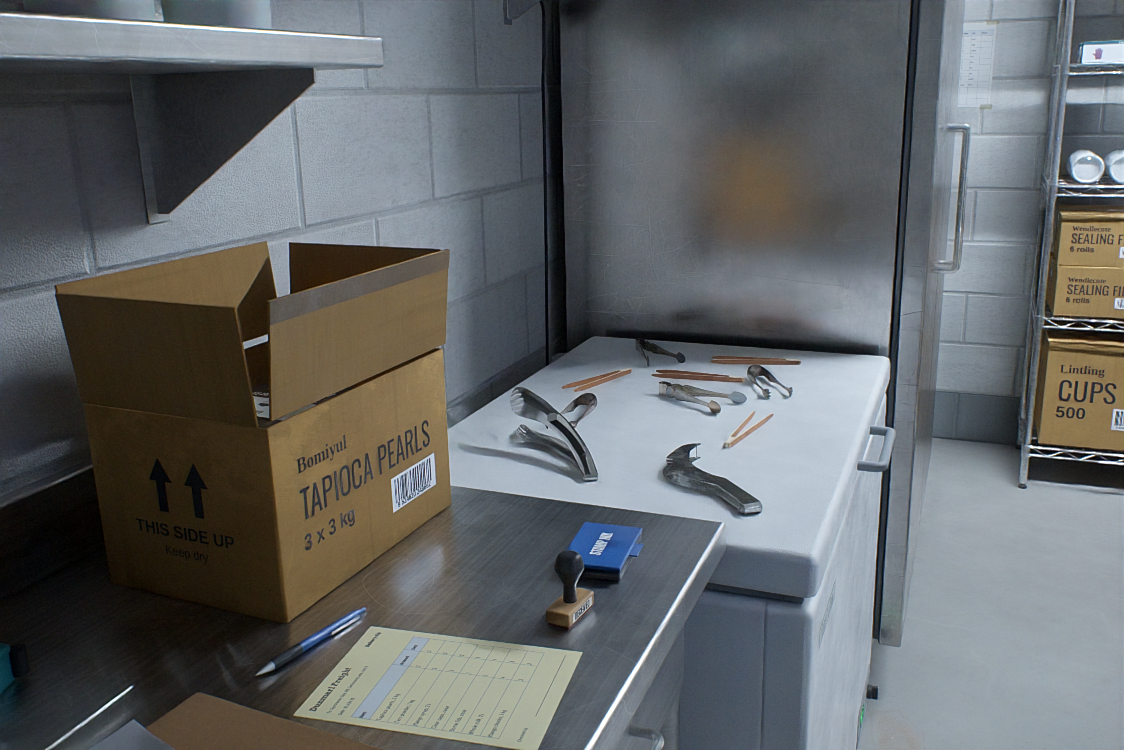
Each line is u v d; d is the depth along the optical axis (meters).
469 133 1.988
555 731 0.808
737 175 2.161
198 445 0.971
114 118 1.176
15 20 0.734
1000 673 2.464
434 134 1.862
